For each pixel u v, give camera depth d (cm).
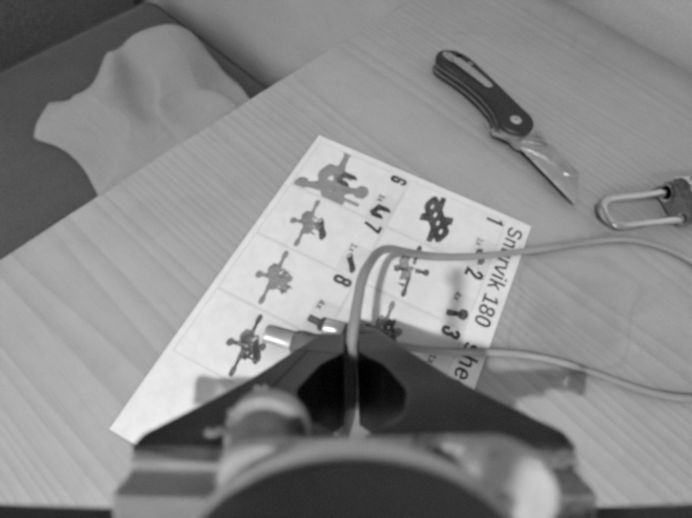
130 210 26.7
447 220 27.9
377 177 29.0
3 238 61.7
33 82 75.8
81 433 20.9
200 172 28.4
